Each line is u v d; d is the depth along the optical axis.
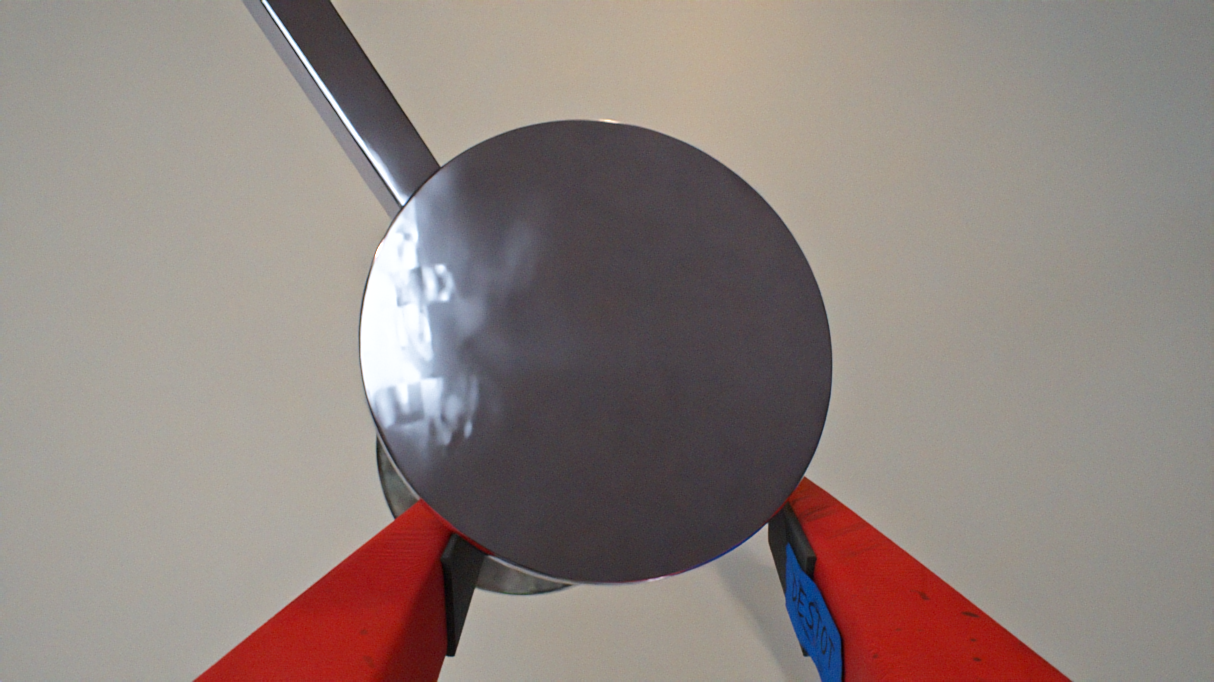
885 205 0.467
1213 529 0.378
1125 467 0.392
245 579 0.369
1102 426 0.402
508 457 0.108
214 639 0.357
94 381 0.416
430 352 0.110
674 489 0.112
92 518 0.383
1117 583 0.366
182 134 0.495
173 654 0.354
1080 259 0.449
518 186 0.119
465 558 0.118
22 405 0.410
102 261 0.451
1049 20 0.539
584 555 0.107
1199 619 0.359
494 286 0.114
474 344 0.111
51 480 0.391
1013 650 0.084
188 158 0.486
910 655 0.083
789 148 0.487
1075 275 0.444
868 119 0.498
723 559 0.372
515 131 0.121
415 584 0.100
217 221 0.464
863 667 0.086
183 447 0.399
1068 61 0.521
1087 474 0.391
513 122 0.498
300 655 0.084
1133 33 0.532
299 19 0.157
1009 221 0.461
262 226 0.462
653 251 0.121
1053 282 0.442
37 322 0.433
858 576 0.100
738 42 0.530
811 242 0.455
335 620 0.091
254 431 0.403
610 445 0.112
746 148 0.488
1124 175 0.477
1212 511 0.382
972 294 0.439
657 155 0.125
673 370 0.116
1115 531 0.377
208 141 0.492
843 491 0.387
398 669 0.087
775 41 0.530
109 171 0.481
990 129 0.494
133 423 0.405
